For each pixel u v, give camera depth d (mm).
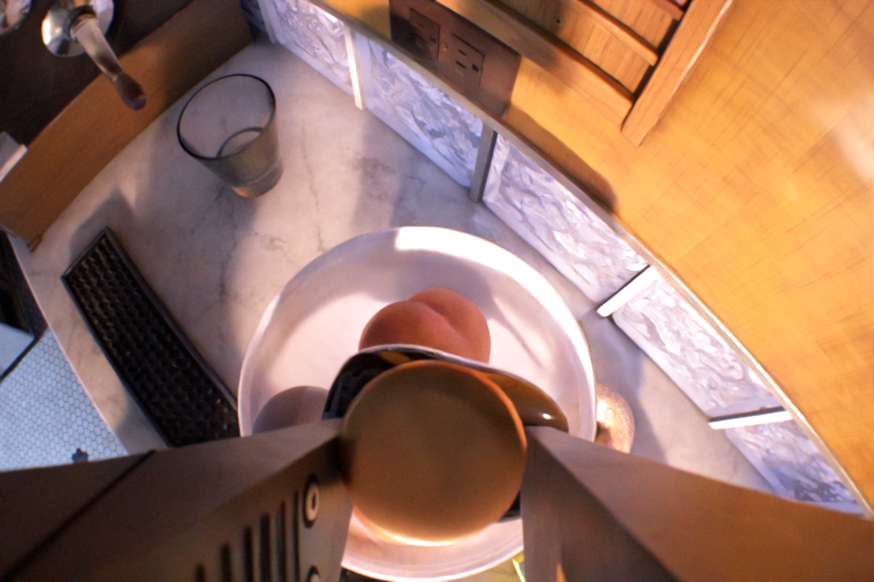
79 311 451
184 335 451
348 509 91
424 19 308
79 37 331
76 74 389
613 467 60
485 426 78
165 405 428
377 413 80
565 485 60
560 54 233
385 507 77
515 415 79
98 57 366
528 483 90
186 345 444
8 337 1250
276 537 51
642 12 182
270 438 73
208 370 438
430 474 78
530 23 237
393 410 80
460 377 81
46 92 371
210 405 431
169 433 431
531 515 83
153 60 464
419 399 80
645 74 209
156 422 425
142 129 527
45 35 318
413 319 310
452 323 324
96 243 477
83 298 456
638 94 223
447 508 76
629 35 193
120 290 470
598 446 76
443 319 323
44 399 1352
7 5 252
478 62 306
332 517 78
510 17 238
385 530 77
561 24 223
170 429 422
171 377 446
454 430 79
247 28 542
